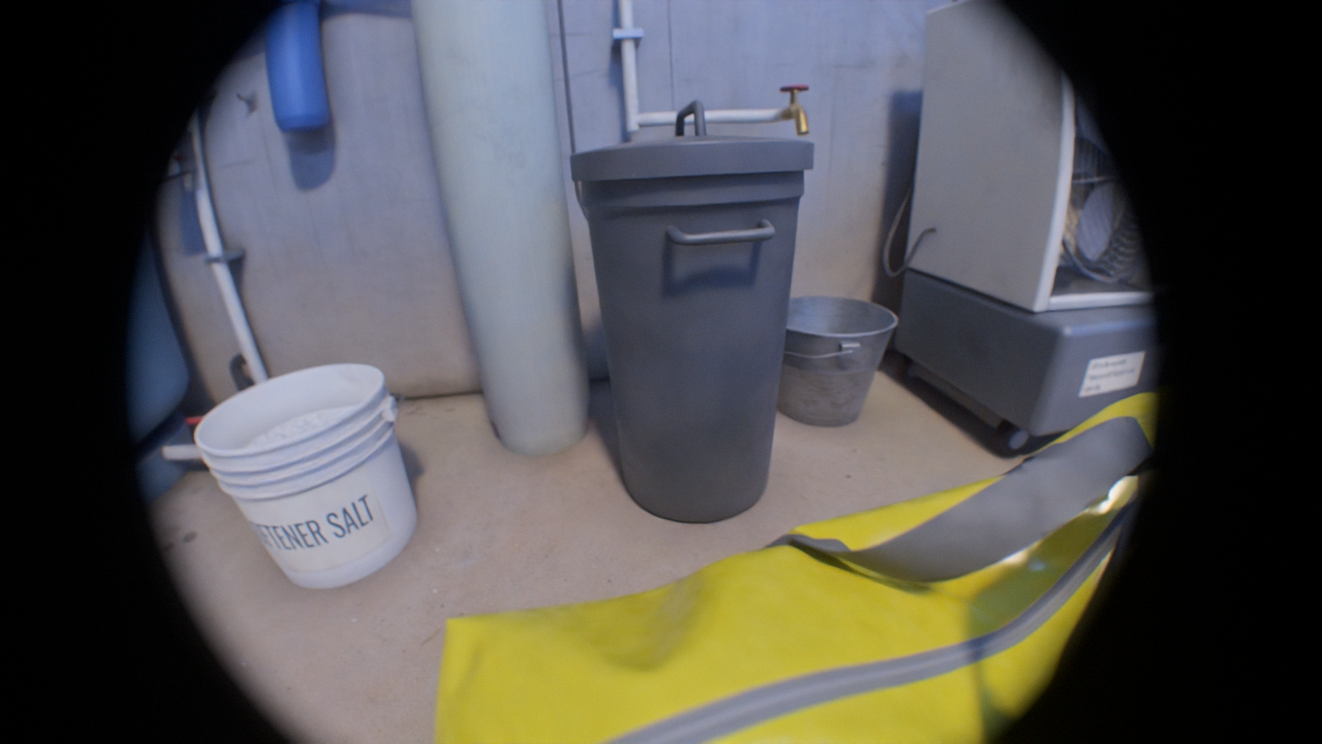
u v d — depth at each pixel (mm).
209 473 907
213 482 875
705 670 186
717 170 470
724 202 493
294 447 528
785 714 166
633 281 566
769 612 227
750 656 195
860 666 199
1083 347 643
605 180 528
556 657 203
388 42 855
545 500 801
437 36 614
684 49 929
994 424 834
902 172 1086
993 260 762
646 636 230
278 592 612
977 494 234
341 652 527
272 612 577
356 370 739
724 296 548
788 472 831
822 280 1184
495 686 193
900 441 893
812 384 915
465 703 191
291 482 540
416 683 493
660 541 696
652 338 588
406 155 955
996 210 738
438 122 678
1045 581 272
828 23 928
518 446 927
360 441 597
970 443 864
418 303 1094
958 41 735
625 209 525
